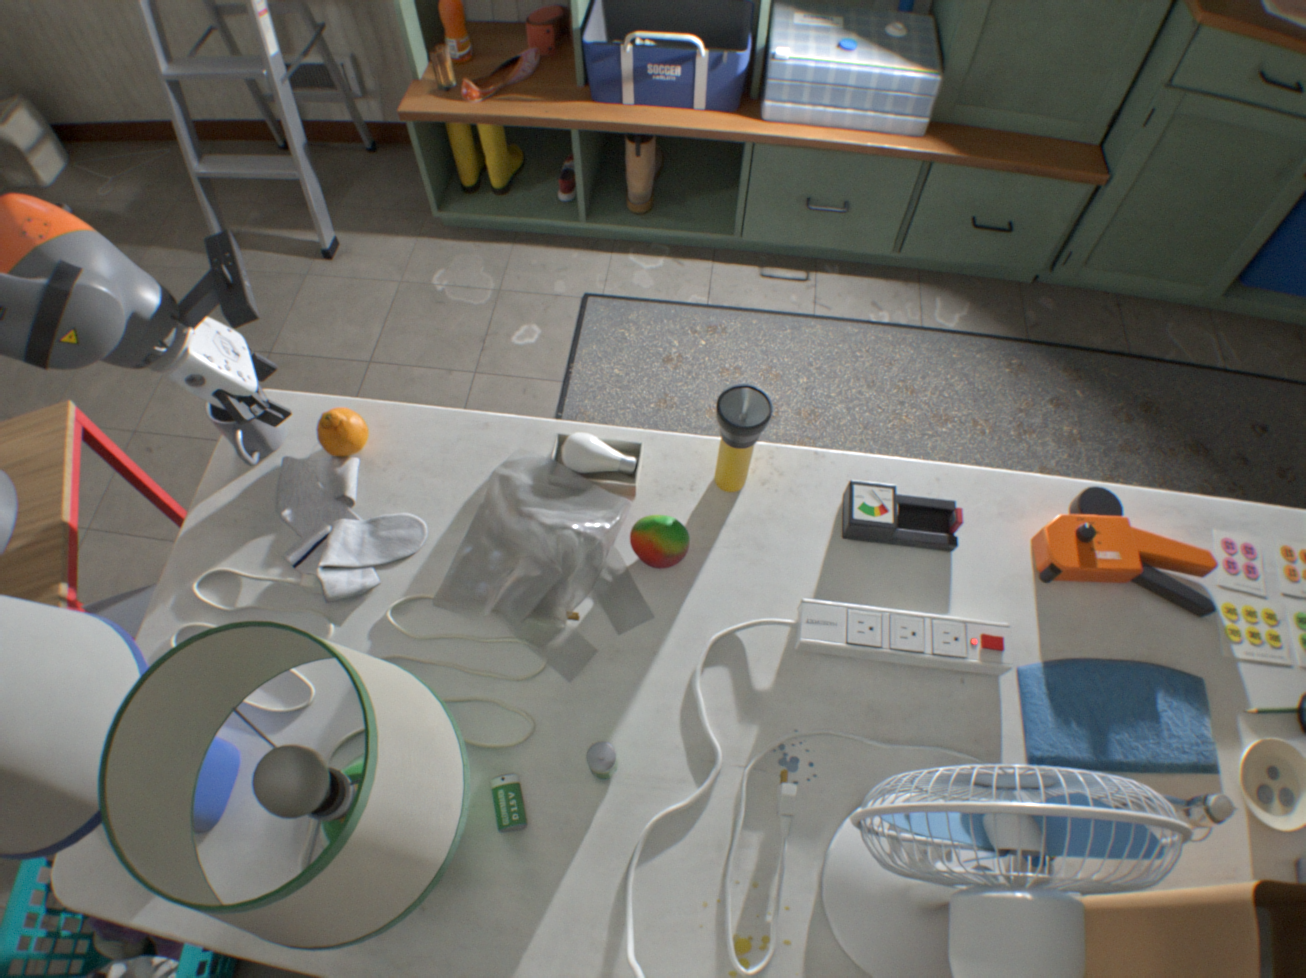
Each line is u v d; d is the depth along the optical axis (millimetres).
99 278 661
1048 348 2087
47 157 2526
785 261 2260
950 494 1054
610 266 2265
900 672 942
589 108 1897
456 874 848
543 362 2107
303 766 564
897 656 919
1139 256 1972
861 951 786
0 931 1221
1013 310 2161
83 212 2476
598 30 1889
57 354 658
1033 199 1883
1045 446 1941
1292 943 742
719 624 976
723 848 855
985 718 913
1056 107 1756
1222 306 2147
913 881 782
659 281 2234
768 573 1006
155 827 553
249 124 2540
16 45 2296
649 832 859
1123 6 1505
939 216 1985
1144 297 2183
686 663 953
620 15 1906
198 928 820
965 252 2076
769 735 911
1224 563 993
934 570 1003
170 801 595
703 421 1998
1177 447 1933
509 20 2095
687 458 1090
